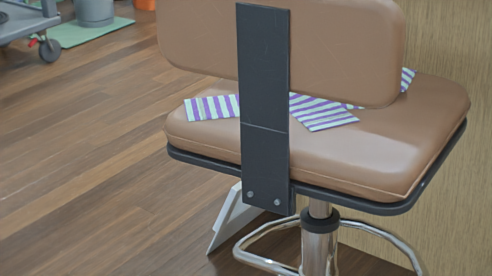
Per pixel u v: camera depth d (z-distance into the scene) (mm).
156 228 1930
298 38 870
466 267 1645
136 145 2340
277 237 1880
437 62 1482
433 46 1473
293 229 1909
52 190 2112
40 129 2460
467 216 1588
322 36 852
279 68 896
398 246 1354
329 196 957
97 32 3267
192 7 929
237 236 1889
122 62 2972
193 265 1787
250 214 1896
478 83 1446
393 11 802
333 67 863
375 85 844
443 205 1615
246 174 999
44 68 2940
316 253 1207
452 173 1567
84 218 1980
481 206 1556
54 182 2152
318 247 1200
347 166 932
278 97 915
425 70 1507
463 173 1551
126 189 2106
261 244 1855
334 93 878
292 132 1010
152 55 3031
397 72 833
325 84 878
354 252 1815
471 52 1428
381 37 814
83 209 2020
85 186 2127
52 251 1852
